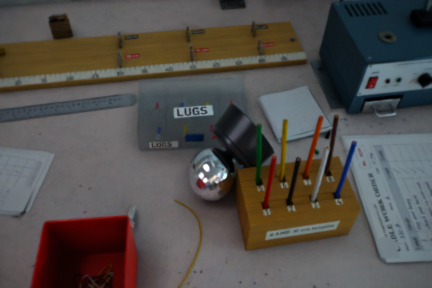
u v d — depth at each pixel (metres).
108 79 0.771
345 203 0.546
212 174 0.566
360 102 0.722
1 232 0.575
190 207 0.611
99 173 0.644
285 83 0.793
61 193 0.619
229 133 0.566
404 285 0.546
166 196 0.622
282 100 0.746
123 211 0.603
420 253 0.573
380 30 0.710
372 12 0.744
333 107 0.750
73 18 0.906
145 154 0.671
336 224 0.558
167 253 0.564
